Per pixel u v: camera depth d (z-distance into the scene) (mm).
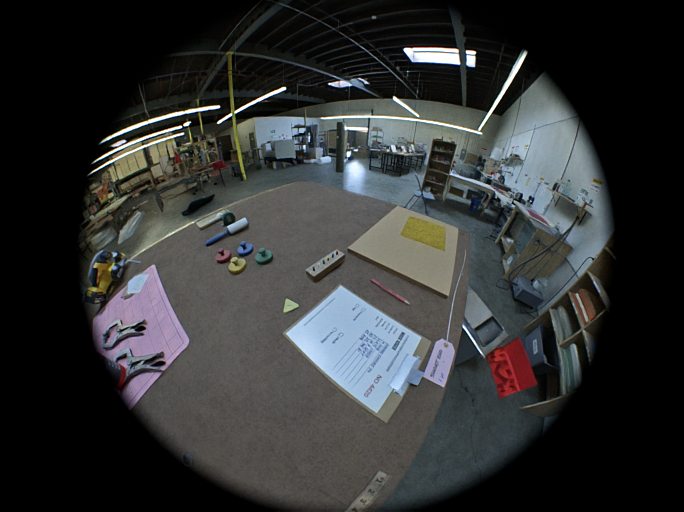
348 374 300
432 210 3307
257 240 669
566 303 695
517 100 2953
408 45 2630
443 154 3452
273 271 533
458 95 5826
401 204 3409
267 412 222
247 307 414
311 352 335
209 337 324
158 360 227
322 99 11096
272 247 635
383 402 252
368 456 169
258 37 2157
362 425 219
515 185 3102
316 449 177
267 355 320
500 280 1699
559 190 1146
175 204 3557
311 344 350
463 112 6747
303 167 6388
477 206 3400
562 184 1076
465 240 752
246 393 243
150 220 2784
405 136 9895
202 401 200
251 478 105
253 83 5946
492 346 754
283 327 382
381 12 1435
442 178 3806
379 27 2011
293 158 6932
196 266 518
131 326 246
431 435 609
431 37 2115
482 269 1867
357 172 5748
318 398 259
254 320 386
